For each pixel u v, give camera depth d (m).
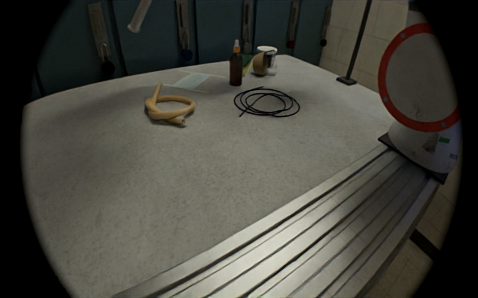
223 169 0.346
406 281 0.945
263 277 0.180
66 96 0.553
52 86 0.615
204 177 0.329
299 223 0.227
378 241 0.216
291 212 0.238
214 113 0.499
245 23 0.914
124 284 0.197
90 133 0.409
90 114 0.471
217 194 0.304
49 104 0.512
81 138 0.393
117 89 0.593
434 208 0.984
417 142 0.306
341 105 0.578
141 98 0.548
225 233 0.256
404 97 0.209
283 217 0.232
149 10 0.682
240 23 0.914
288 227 0.222
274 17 0.996
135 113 0.481
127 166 0.339
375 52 1.064
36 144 0.368
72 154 0.353
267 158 0.375
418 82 0.191
